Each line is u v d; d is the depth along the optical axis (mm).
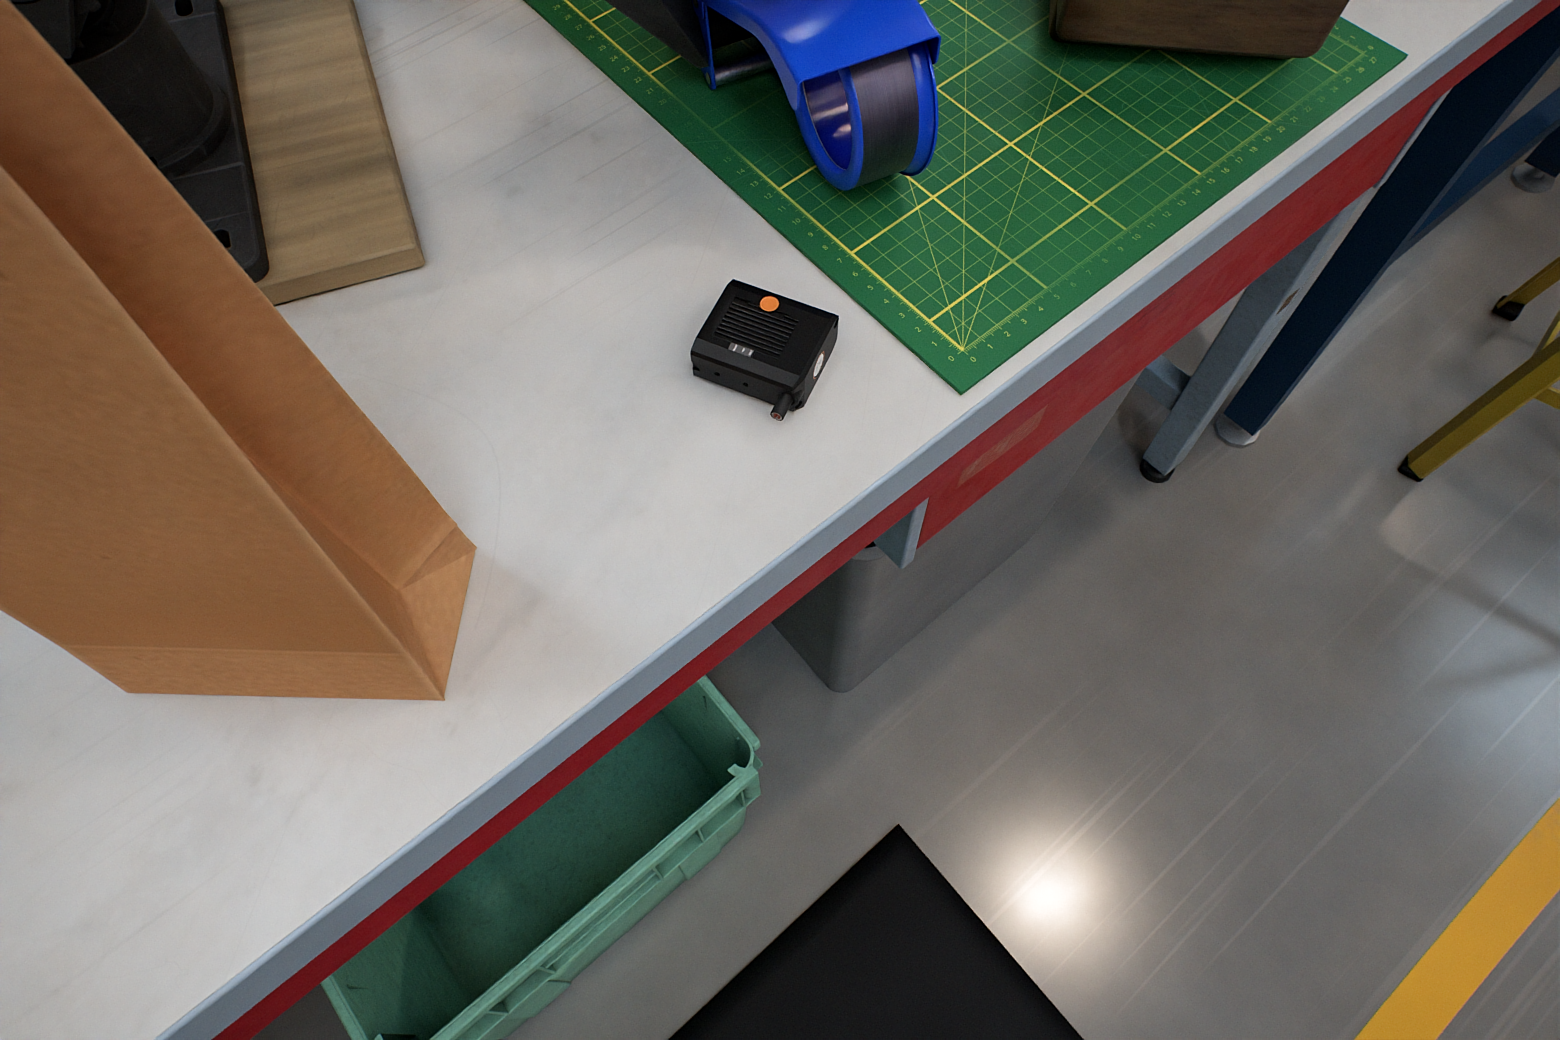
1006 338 424
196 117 439
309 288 436
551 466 400
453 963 1139
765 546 382
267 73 486
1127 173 466
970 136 479
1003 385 417
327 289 440
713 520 388
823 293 440
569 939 866
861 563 849
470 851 391
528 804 398
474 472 399
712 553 381
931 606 1223
